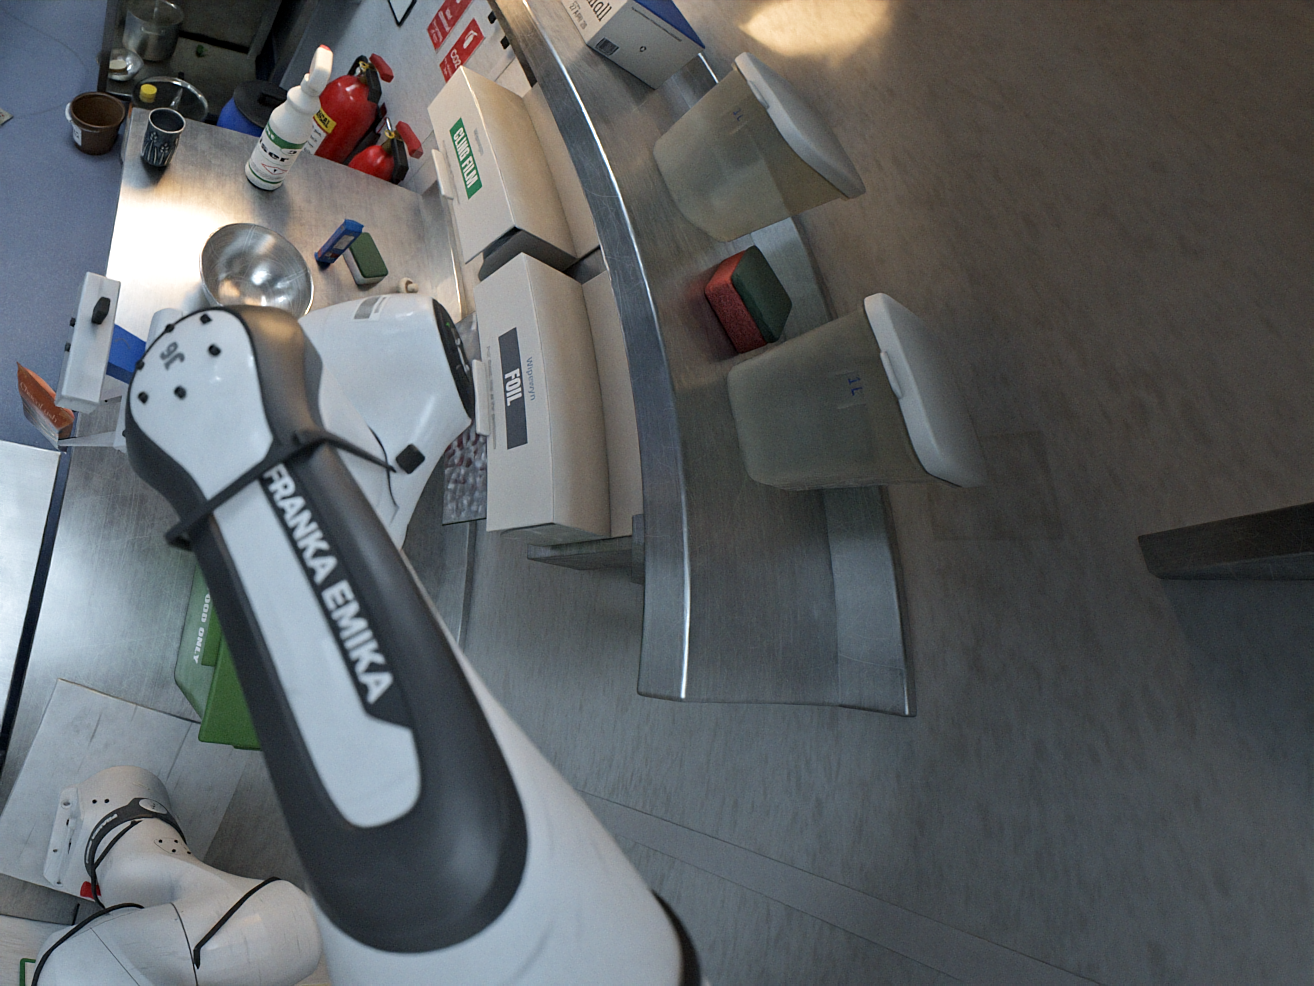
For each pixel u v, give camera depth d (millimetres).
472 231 479
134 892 414
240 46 1920
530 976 55
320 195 870
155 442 211
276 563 146
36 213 1897
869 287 142
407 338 217
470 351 507
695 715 245
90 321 329
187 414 196
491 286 454
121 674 698
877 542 129
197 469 187
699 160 249
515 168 424
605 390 359
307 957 272
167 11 1732
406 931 73
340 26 1274
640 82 273
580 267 397
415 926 72
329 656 121
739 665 152
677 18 217
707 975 147
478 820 74
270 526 153
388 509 217
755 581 162
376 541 126
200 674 566
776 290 178
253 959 275
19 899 622
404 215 861
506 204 415
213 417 187
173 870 403
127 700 689
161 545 736
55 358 1762
